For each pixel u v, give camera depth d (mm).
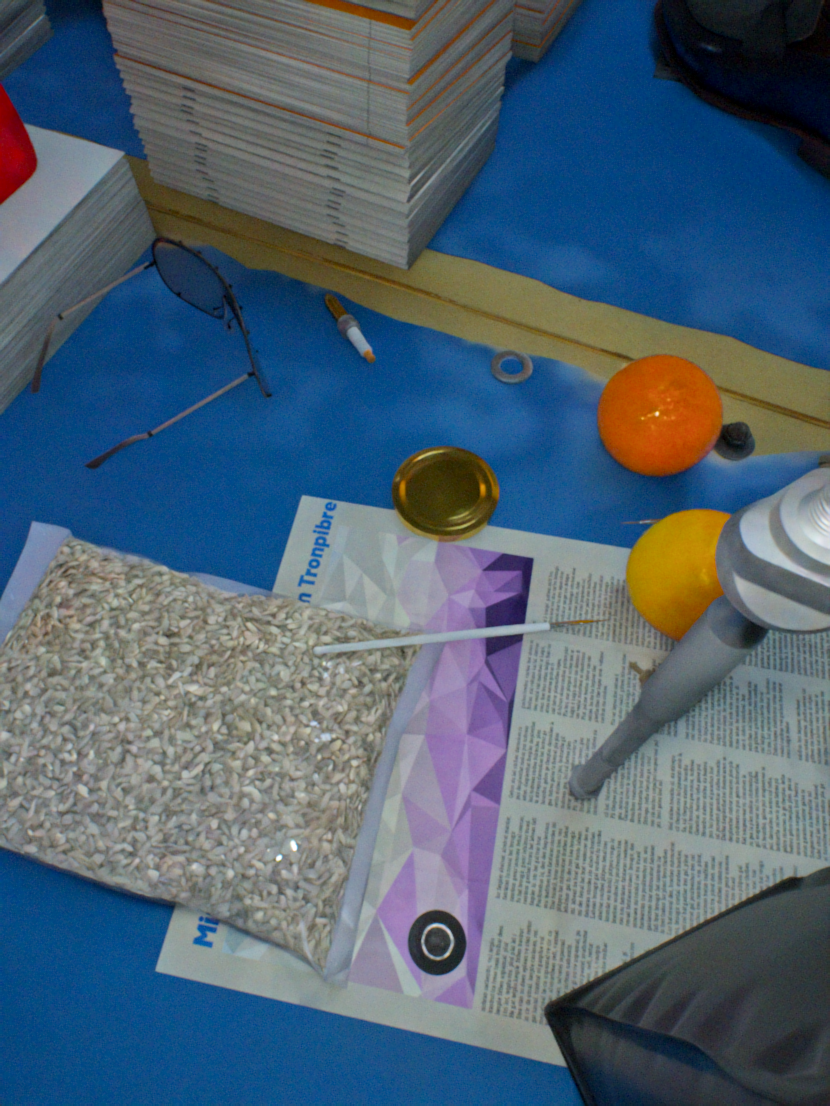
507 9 555
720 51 658
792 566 160
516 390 540
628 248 606
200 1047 359
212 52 516
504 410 532
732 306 575
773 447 516
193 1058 357
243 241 616
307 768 384
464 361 553
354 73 481
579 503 496
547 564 475
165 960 376
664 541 408
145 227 600
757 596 170
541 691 437
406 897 388
